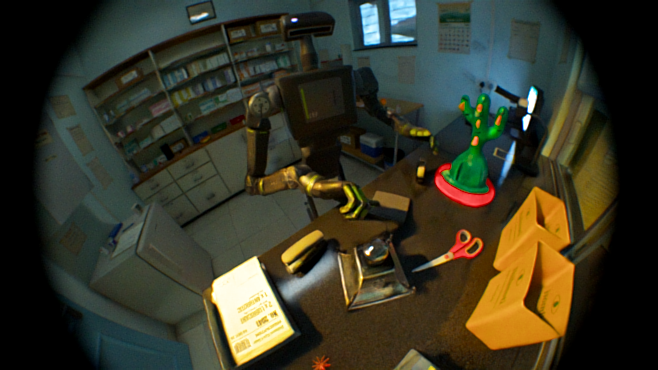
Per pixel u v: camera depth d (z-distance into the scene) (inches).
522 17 16.66
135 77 39.23
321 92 21.90
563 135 14.53
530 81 24.53
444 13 33.33
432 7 34.73
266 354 8.82
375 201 15.29
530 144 22.93
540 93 15.35
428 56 47.44
